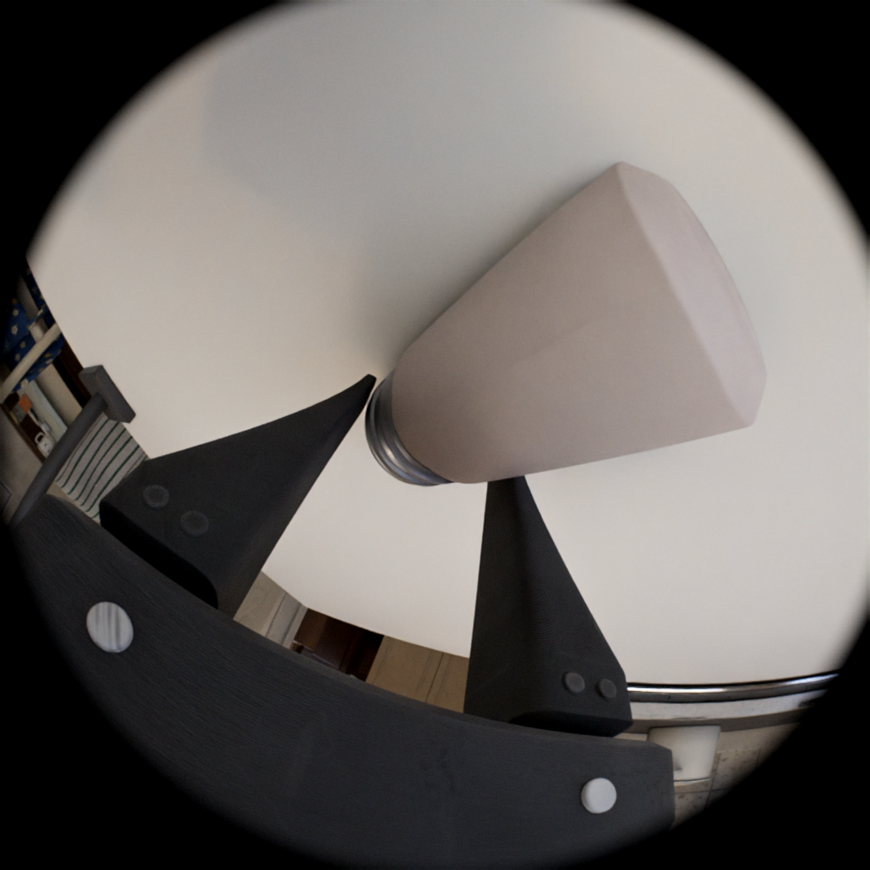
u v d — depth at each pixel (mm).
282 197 109
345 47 68
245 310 152
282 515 74
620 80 60
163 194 115
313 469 88
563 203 90
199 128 91
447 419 93
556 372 68
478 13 56
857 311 69
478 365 80
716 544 169
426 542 254
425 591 331
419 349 101
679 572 196
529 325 69
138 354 210
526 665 60
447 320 92
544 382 70
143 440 327
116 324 194
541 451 84
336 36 65
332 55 70
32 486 193
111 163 104
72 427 235
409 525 243
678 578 202
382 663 2333
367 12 59
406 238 111
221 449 66
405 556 283
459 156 88
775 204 65
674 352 52
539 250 67
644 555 193
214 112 86
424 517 229
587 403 67
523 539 92
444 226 105
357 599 436
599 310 58
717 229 78
